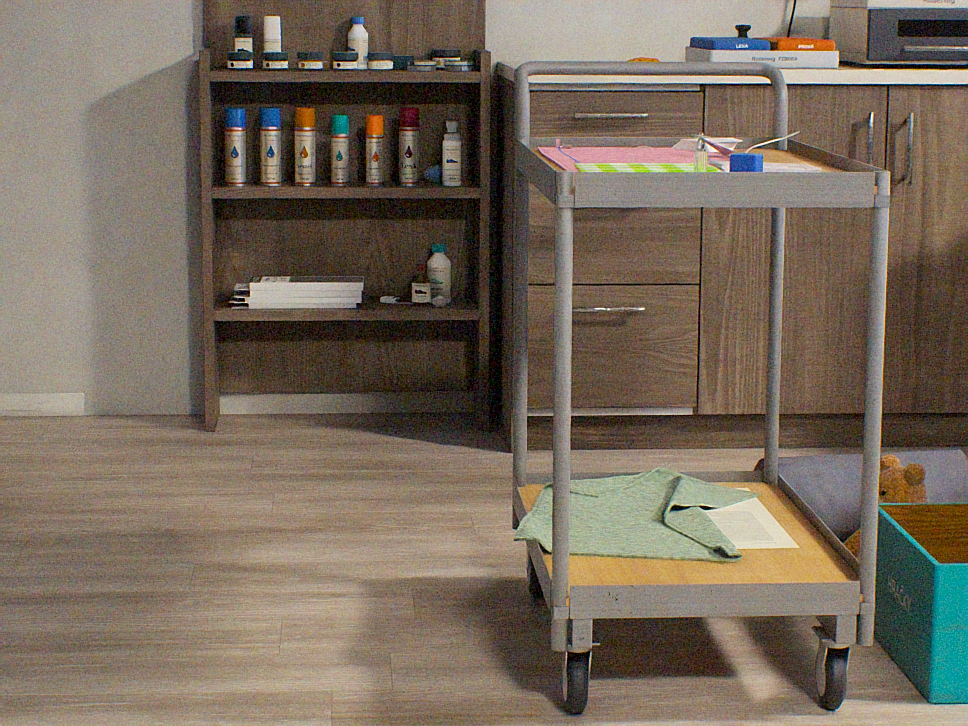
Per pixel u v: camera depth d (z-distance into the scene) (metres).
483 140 5.195
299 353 5.457
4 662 3.445
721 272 4.985
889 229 4.995
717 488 3.792
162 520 4.381
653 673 3.410
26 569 4.002
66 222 5.385
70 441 5.146
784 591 3.130
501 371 5.315
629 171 3.192
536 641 3.576
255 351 5.449
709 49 4.965
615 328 4.990
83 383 5.456
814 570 3.272
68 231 5.389
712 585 3.121
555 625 3.117
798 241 4.985
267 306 5.271
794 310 5.012
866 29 4.965
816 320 5.019
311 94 5.350
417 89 5.366
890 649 3.498
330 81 5.148
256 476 4.785
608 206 3.017
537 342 4.982
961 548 3.636
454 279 5.453
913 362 5.052
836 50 5.264
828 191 3.035
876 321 3.073
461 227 5.432
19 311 5.414
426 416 5.477
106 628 3.634
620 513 3.605
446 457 4.993
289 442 5.150
